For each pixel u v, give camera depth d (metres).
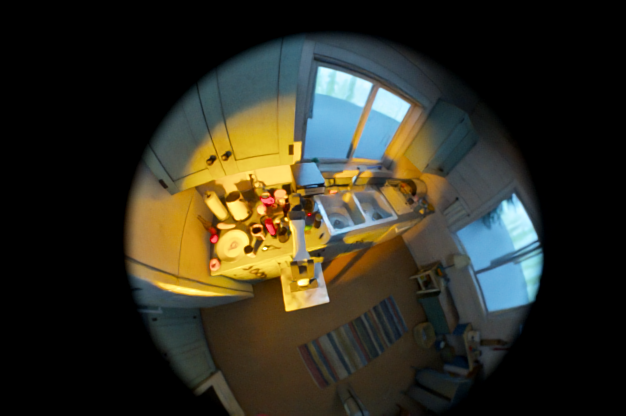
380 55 0.252
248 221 0.855
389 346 1.386
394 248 2.227
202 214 0.657
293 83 0.238
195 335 0.719
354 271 1.840
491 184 0.762
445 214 1.434
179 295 0.390
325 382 1.016
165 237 0.298
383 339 1.431
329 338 1.326
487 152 0.660
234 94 0.189
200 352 0.644
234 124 0.284
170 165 0.229
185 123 0.161
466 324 1.196
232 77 0.134
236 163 0.425
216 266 0.626
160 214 0.270
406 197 1.533
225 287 0.778
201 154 0.294
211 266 0.616
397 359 1.301
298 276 0.466
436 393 0.650
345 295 1.644
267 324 1.239
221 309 1.139
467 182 1.046
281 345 1.159
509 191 0.571
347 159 1.095
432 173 1.119
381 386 1.058
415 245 2.147
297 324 1.333
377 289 1.785
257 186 0.900
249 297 1.266
